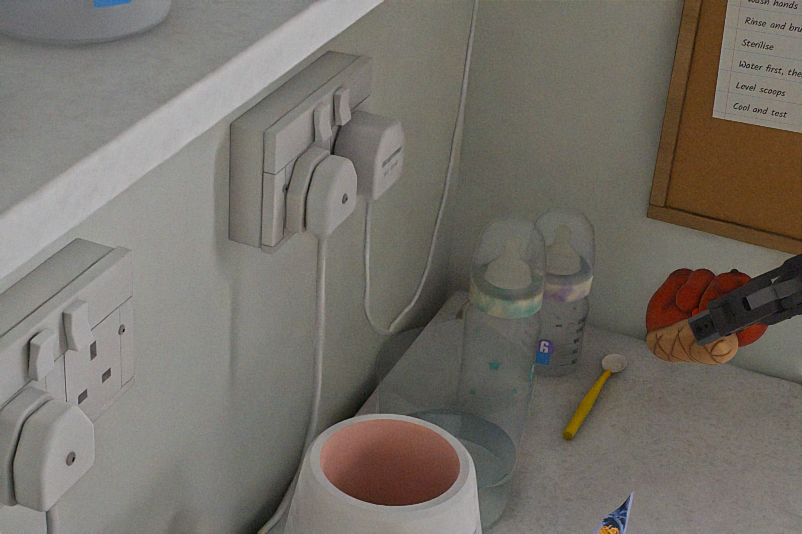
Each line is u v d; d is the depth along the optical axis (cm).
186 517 102.3
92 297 75.7
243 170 93.9
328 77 100.0
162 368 92.9
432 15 122.7
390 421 99.2
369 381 132.0
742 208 129.4
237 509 110.7
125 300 79.1
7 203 37.4
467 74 123.8
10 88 43.4
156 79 44.7
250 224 95.6
